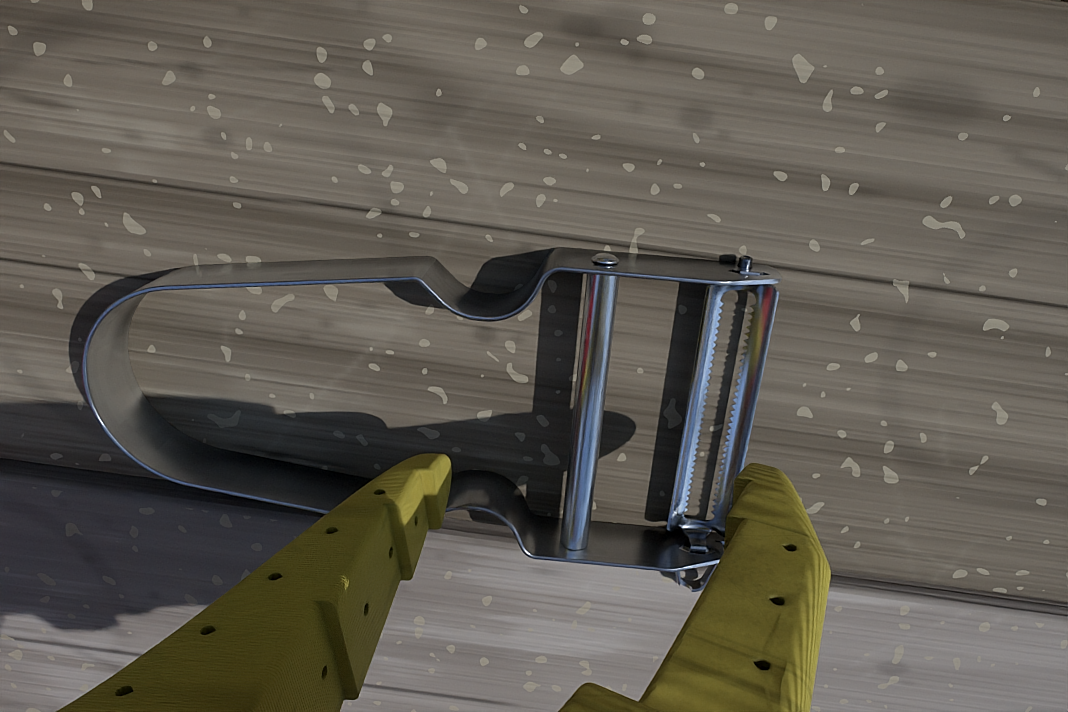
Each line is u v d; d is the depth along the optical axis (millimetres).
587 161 123
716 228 127
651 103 119
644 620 159
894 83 117
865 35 114
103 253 133
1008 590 152
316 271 125
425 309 135
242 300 136
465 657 166
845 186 123
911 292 129
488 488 139
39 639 170
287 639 83
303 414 144
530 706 170
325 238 130
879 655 160
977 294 129
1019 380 134
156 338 139
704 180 124
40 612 167
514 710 171
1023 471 141
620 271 117
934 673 161
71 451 150
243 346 139
